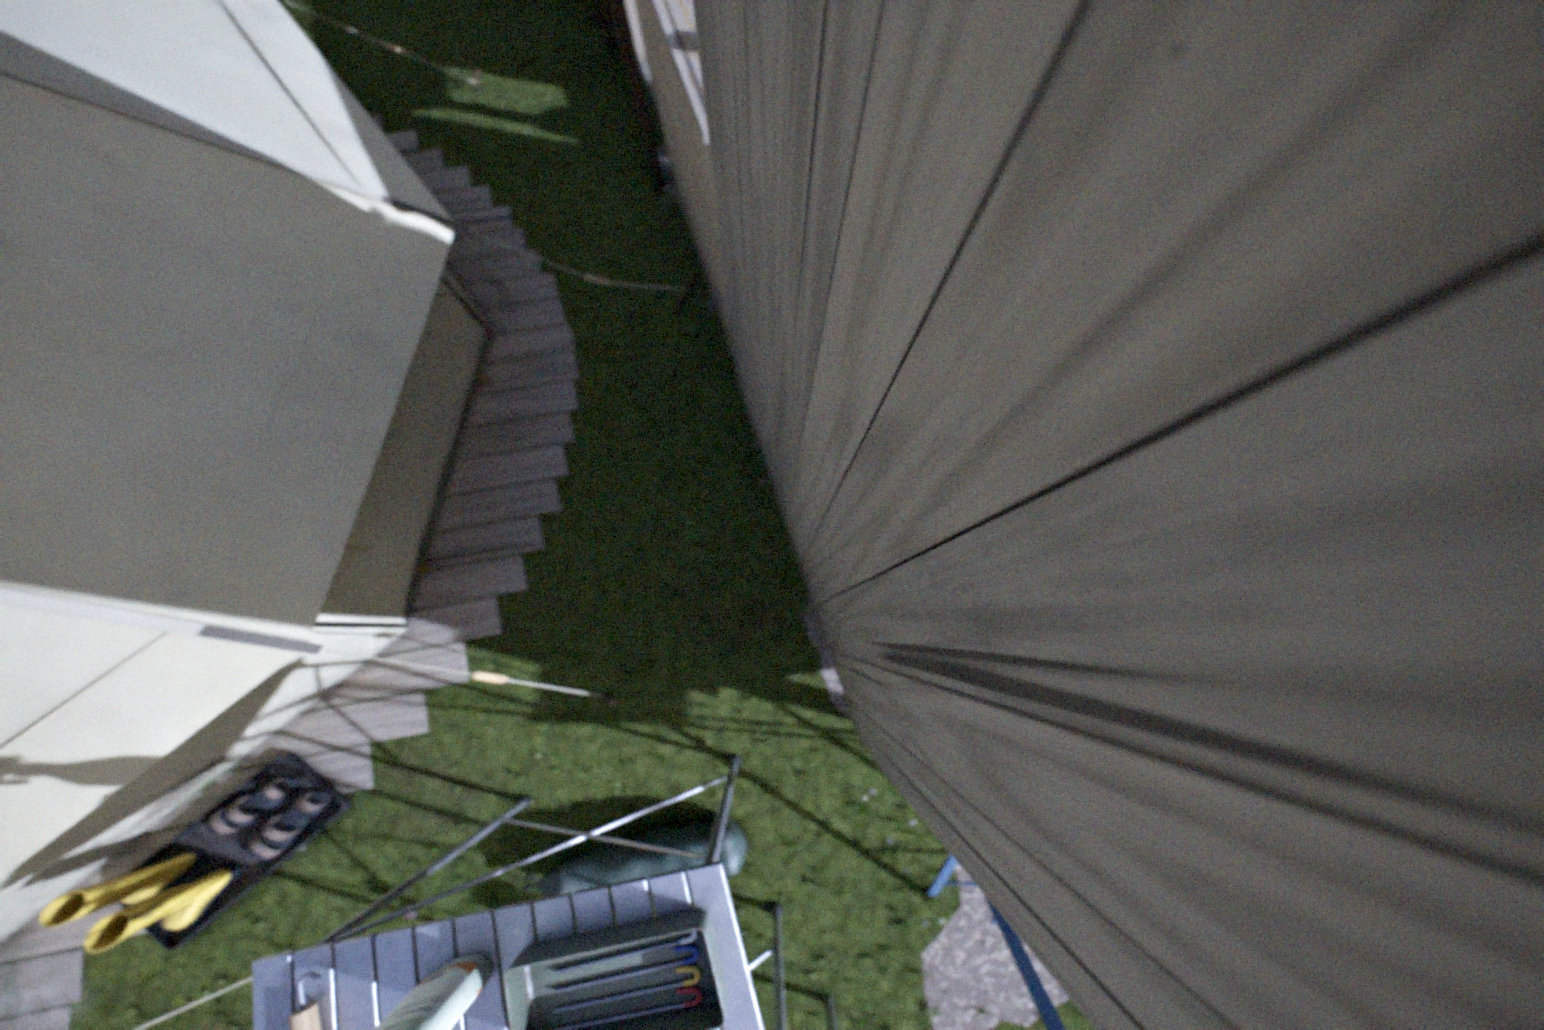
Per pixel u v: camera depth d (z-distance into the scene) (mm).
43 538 805
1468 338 91
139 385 902
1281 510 131
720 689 1414
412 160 1977
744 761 1361
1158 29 125
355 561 1242
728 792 1064
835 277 406
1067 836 305
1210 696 171
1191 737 185
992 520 301
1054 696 271
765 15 382
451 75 2120
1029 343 206
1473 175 85
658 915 672
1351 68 95
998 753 373
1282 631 140
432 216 1252
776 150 456
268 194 1052
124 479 871
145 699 897
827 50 301
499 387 1687
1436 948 127
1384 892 135
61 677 833
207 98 1088
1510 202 83
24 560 789
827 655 1440
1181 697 184
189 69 1122
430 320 1414
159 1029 1193
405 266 1203
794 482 978
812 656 1439
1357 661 125
